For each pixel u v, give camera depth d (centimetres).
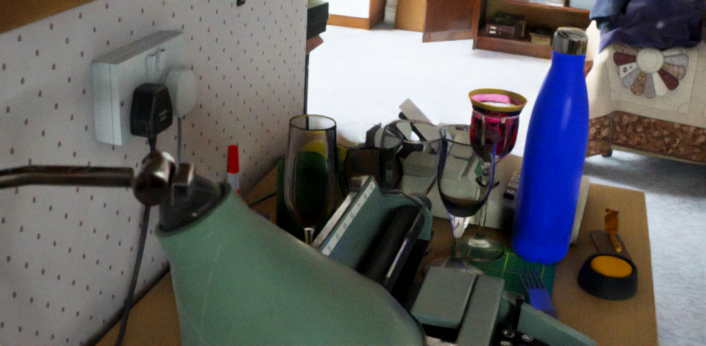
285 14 131.5
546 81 99.1
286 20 132.4
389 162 92.2
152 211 97.9
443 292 81.3
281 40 131.8
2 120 67.2
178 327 88.8
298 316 41.2
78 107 78.6
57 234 78.4
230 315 40.8
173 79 87.7
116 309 92.5
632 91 318.4
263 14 122.3
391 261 80.7
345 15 527.8
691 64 305.8
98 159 84.0
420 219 90.9
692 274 249.6
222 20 108.4
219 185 44.1
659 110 316.6
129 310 87.1
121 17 83.5
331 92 399.9
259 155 130.8
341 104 383.8
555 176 100.5
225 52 111.2
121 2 83.0
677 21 306.7
